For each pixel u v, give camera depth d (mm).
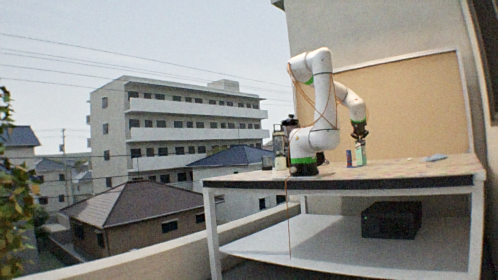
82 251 19207
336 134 1421
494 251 1432
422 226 1905
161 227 19271
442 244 1487
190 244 1894
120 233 16837
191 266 1876
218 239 2096
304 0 2989
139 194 20408
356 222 2300
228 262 2148
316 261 1577
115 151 30527
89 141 35915
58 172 37381
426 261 1312
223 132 38491
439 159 1703
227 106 39533
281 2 3231
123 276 1490
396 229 1747
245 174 2084
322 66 1451
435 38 2209
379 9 2505
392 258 1448
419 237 1693
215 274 1877
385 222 1796
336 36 2786
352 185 1276
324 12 2854
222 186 1768
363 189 1242
